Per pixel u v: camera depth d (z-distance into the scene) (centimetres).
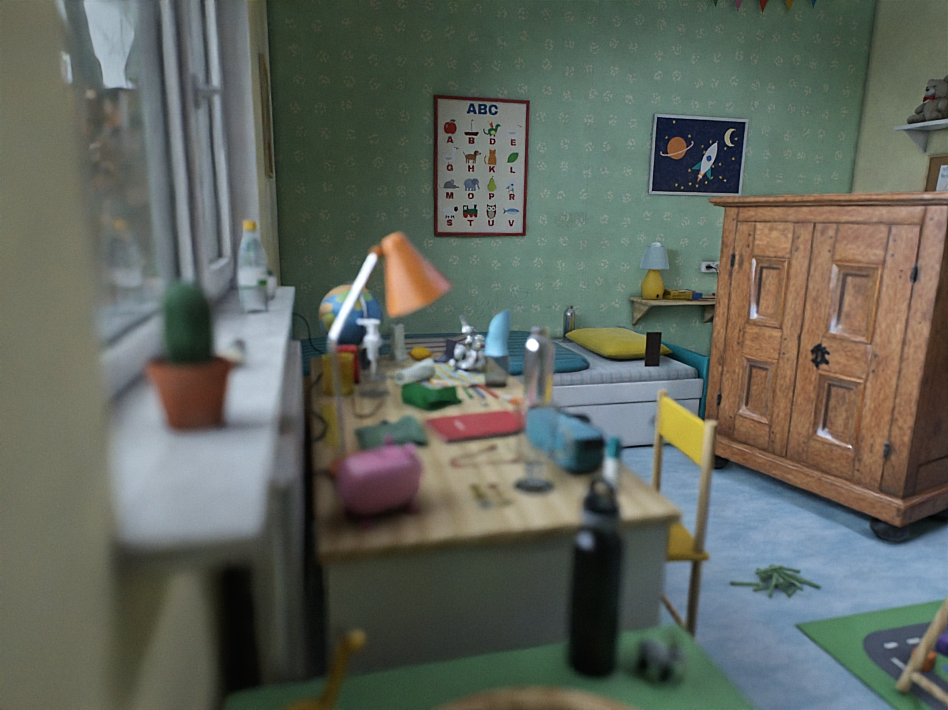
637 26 362.9
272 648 91.8
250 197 202.9
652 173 382.2
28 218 34.6
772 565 203.8
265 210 239.8
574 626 89.0
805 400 245.0
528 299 381.4
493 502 106.5
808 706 147.8
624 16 359.9
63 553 37.4
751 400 267.0
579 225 379.5
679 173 387.4
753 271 258.9
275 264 297.4
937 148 362.4
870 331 220.6
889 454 219.9
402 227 354.3
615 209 383.0
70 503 38.8
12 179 32.9
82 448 41.2
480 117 351.4
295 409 117.2
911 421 212.8
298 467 99.7
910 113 377.6
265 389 88.1
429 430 141.9
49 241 37.3
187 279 139.9
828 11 389.9
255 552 49.0
